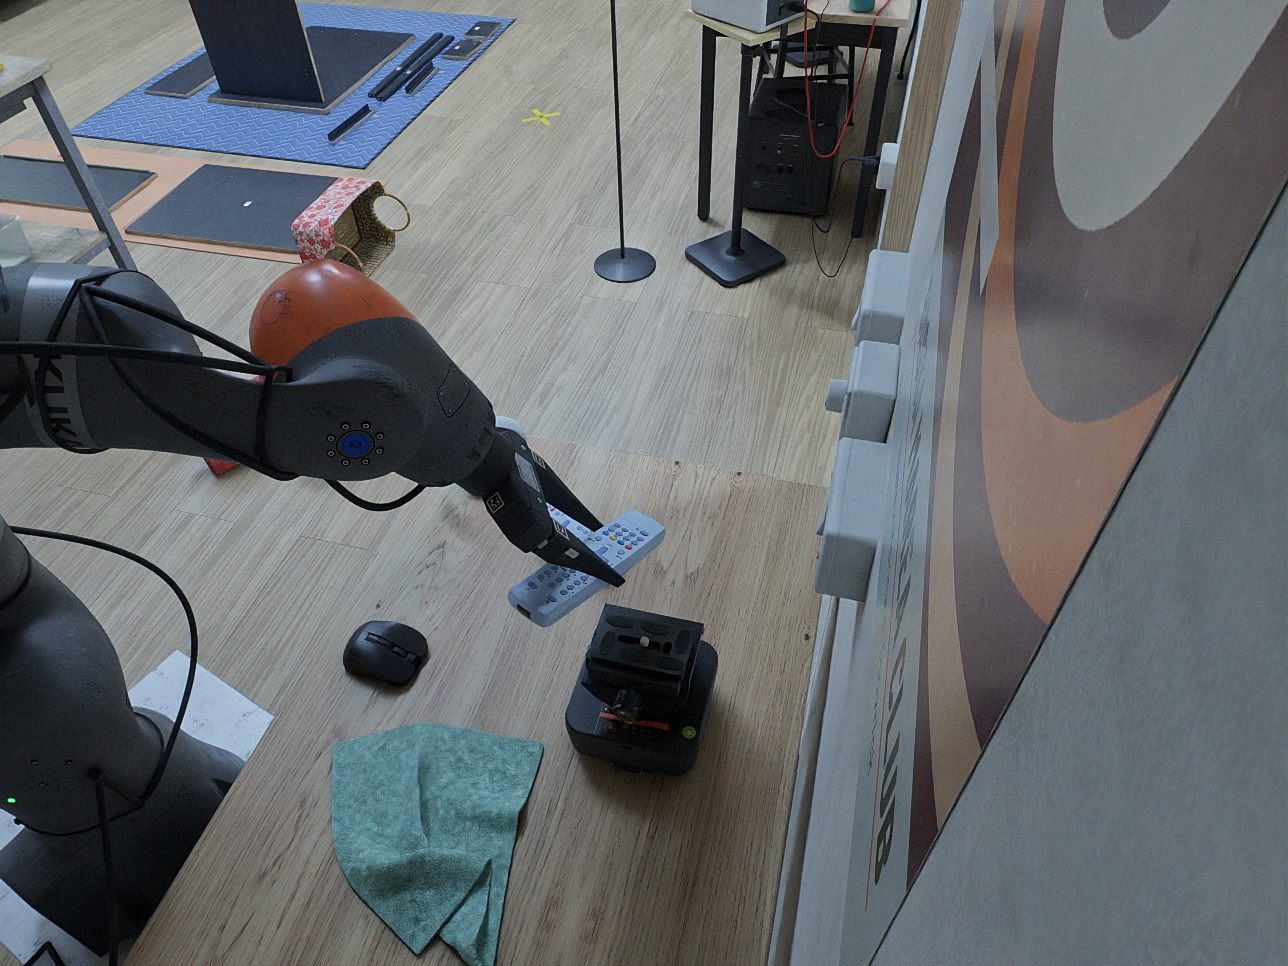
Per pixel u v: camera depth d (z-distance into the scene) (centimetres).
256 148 383.7
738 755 102.8
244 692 196.6
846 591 77.7
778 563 122.4
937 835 27.6
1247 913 10.0
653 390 266.1
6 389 58.9
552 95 417.3
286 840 96.9
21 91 257.7
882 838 39.3
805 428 253.0
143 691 130.0
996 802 21.5
